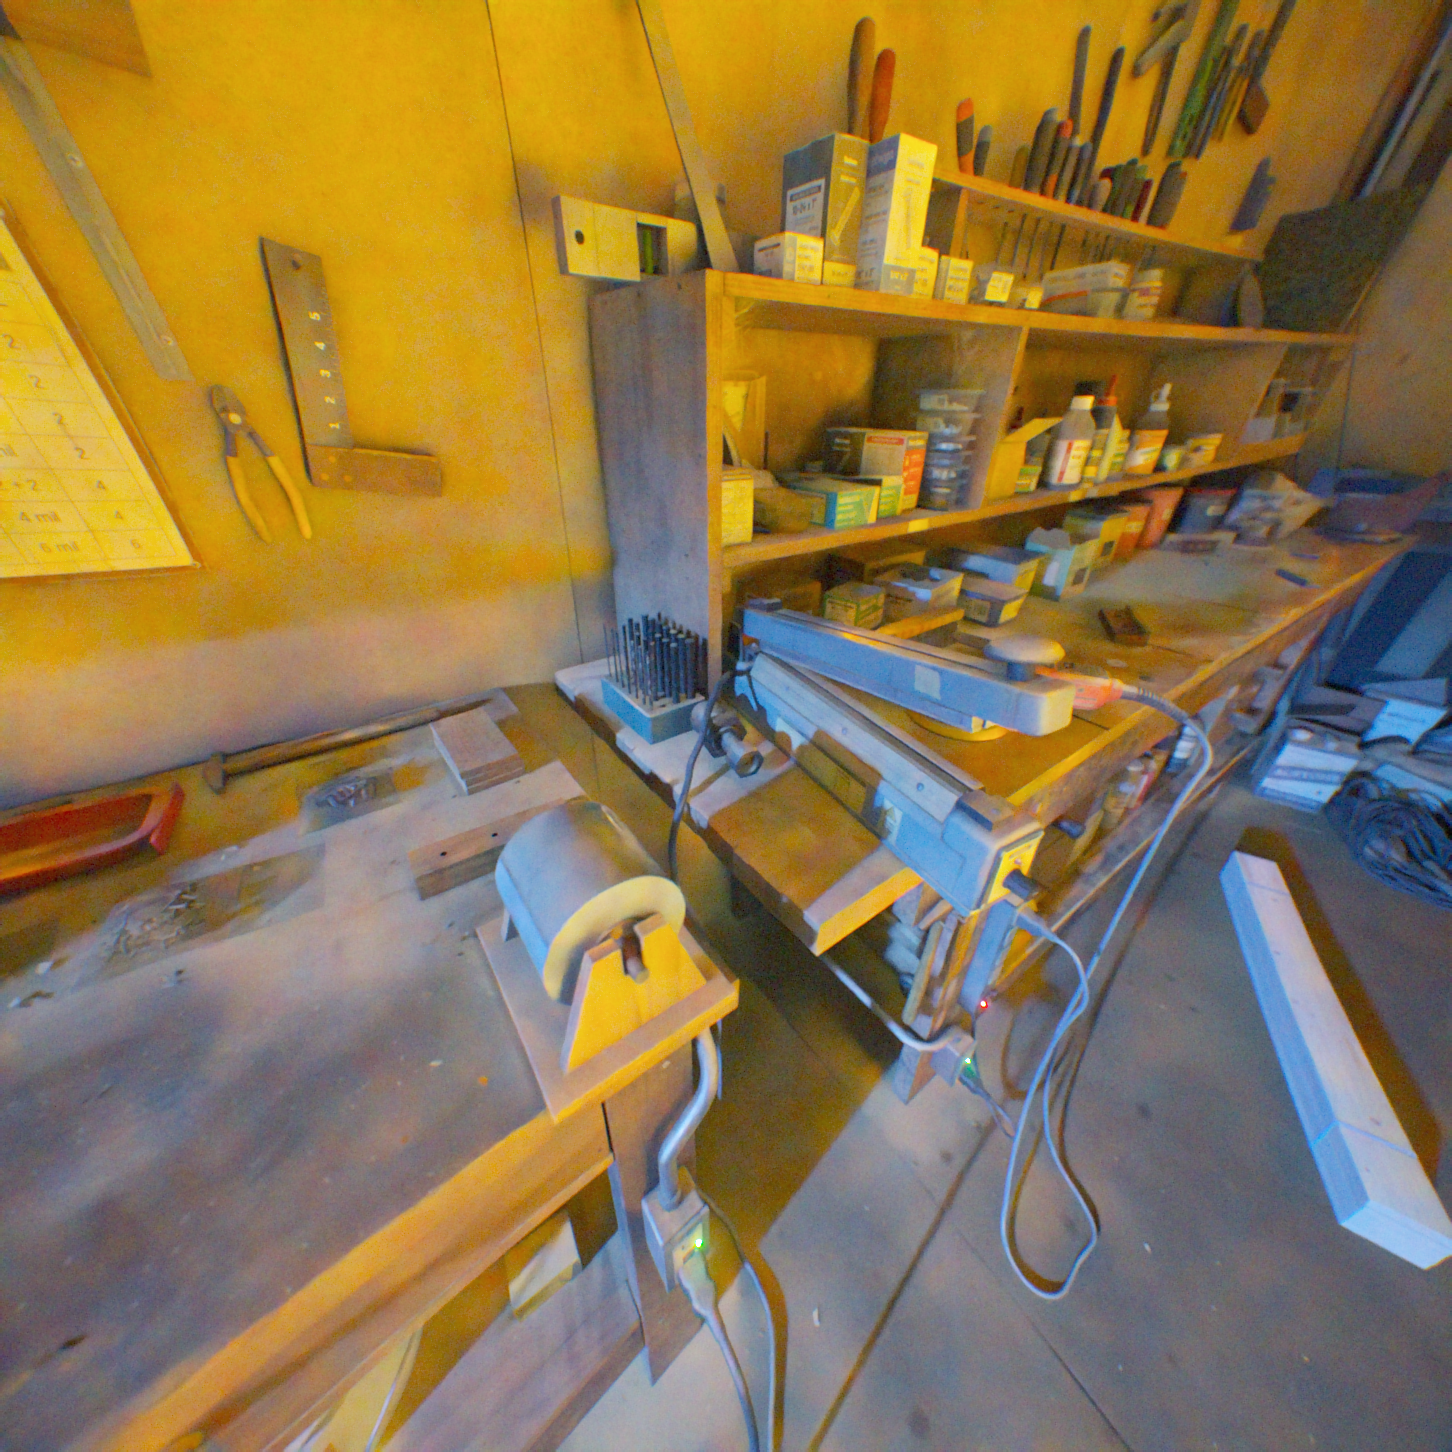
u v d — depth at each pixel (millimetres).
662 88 646
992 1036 1297
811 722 698
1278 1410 882
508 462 790
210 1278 322
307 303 609
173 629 660
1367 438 2064
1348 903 1670
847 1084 1202
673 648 735
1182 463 1557
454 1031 427
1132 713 863
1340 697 2085
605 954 364
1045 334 1014
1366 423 2058
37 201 516
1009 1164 1091
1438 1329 966
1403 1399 904
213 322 587
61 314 538
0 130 497
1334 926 1598
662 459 727
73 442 567
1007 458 1065
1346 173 1912
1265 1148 1141
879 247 670
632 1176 563
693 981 437
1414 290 1932
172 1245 334
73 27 463
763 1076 1213
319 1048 418
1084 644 1095
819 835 620
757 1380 867
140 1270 326
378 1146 366
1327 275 1715
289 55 558
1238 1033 1327
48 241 525
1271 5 1364
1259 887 1581
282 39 554
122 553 612
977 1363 889
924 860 557
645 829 1261
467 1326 722
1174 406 1698
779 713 743
